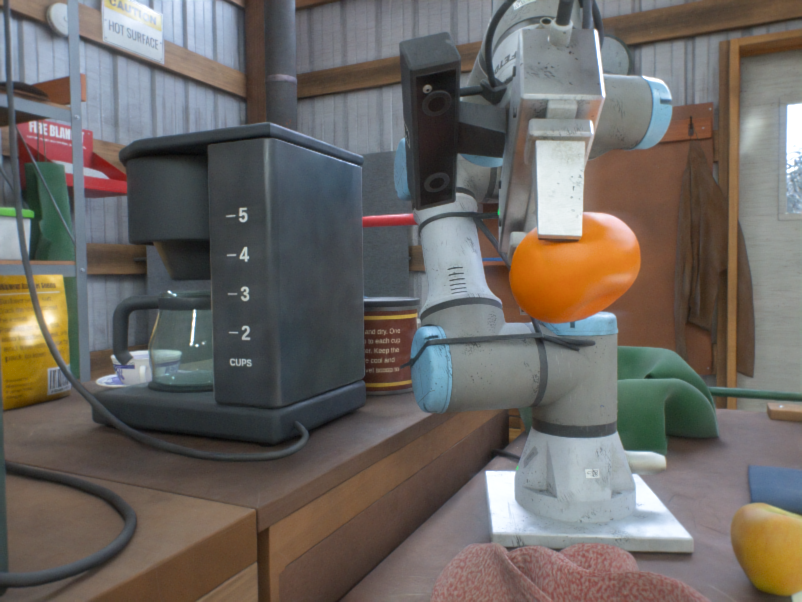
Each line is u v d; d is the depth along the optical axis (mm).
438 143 394
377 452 612
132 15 2966
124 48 2926
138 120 3051
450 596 461
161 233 655
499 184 435
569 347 625
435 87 356
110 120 2906
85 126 2788
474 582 466
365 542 595
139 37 3004
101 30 2815
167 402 640
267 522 456
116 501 447
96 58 2836
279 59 2988
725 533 628
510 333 631
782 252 2691
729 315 2671
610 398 643
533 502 645
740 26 2720
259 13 3655
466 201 692
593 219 317
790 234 2675
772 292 2713
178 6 3280
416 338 647
